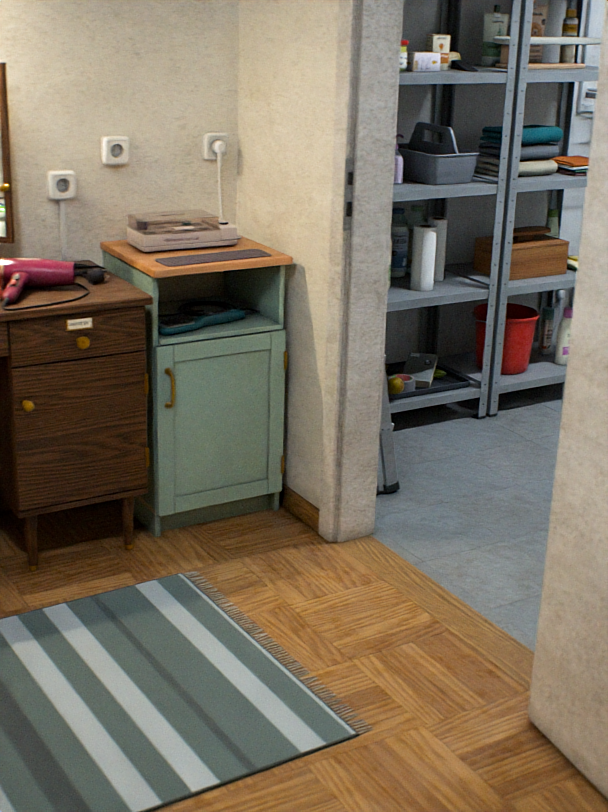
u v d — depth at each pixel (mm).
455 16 4315
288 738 2544
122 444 3203
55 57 3252
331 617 3045
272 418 3501
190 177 3567
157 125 3463
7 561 3279
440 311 4748
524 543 3483
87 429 3136
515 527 3584
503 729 2609
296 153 3317
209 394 3372
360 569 3298
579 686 2434
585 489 2344
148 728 2563
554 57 4647
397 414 4487
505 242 4262
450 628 3010
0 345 2942
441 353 4818
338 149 3097
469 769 2472
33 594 3110
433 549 3428
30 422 3047
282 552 3381
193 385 3336
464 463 4050
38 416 3053
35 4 3181
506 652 2909
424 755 2513
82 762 2445
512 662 2867
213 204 3634
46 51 3234
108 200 3457
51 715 2596
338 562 3334
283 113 3347
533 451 4173
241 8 3468
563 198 4895
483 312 4699
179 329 3288
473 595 3177
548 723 2560
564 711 2496
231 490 3506
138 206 3511
